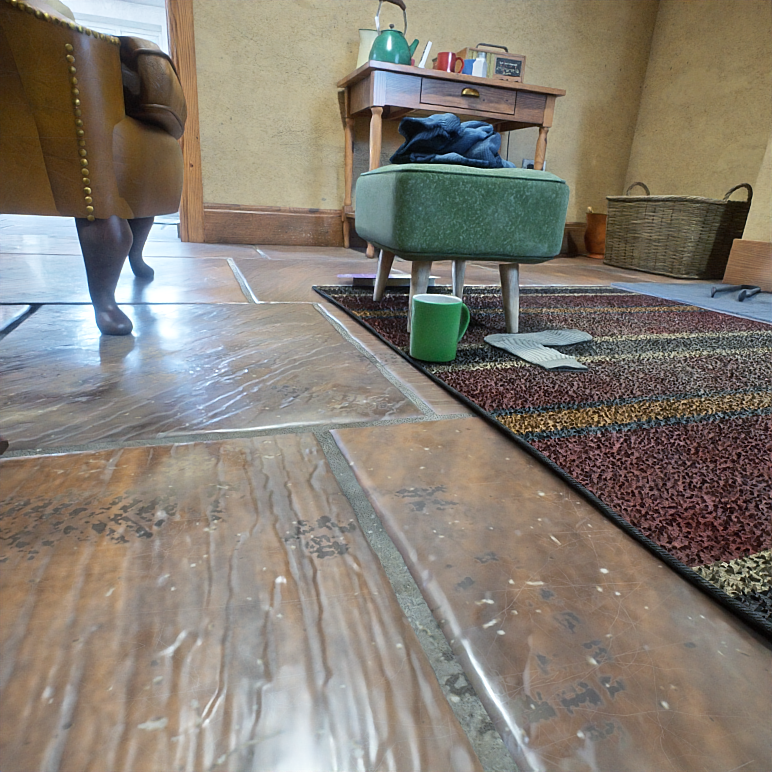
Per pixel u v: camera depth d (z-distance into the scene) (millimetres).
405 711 279
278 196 2554
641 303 1527
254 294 1353
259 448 551
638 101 3029
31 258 1715
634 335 1110
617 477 512
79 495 449
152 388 696
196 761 248
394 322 1103
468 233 922
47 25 736
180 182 1115
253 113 2403
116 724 263
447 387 740
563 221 964
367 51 2324
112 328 910
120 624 324
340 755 255
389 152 2660
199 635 319
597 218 2879
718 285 2066
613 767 256
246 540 407
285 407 660
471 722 278
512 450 582
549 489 506
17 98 764
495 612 348
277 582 365
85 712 268
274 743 258
